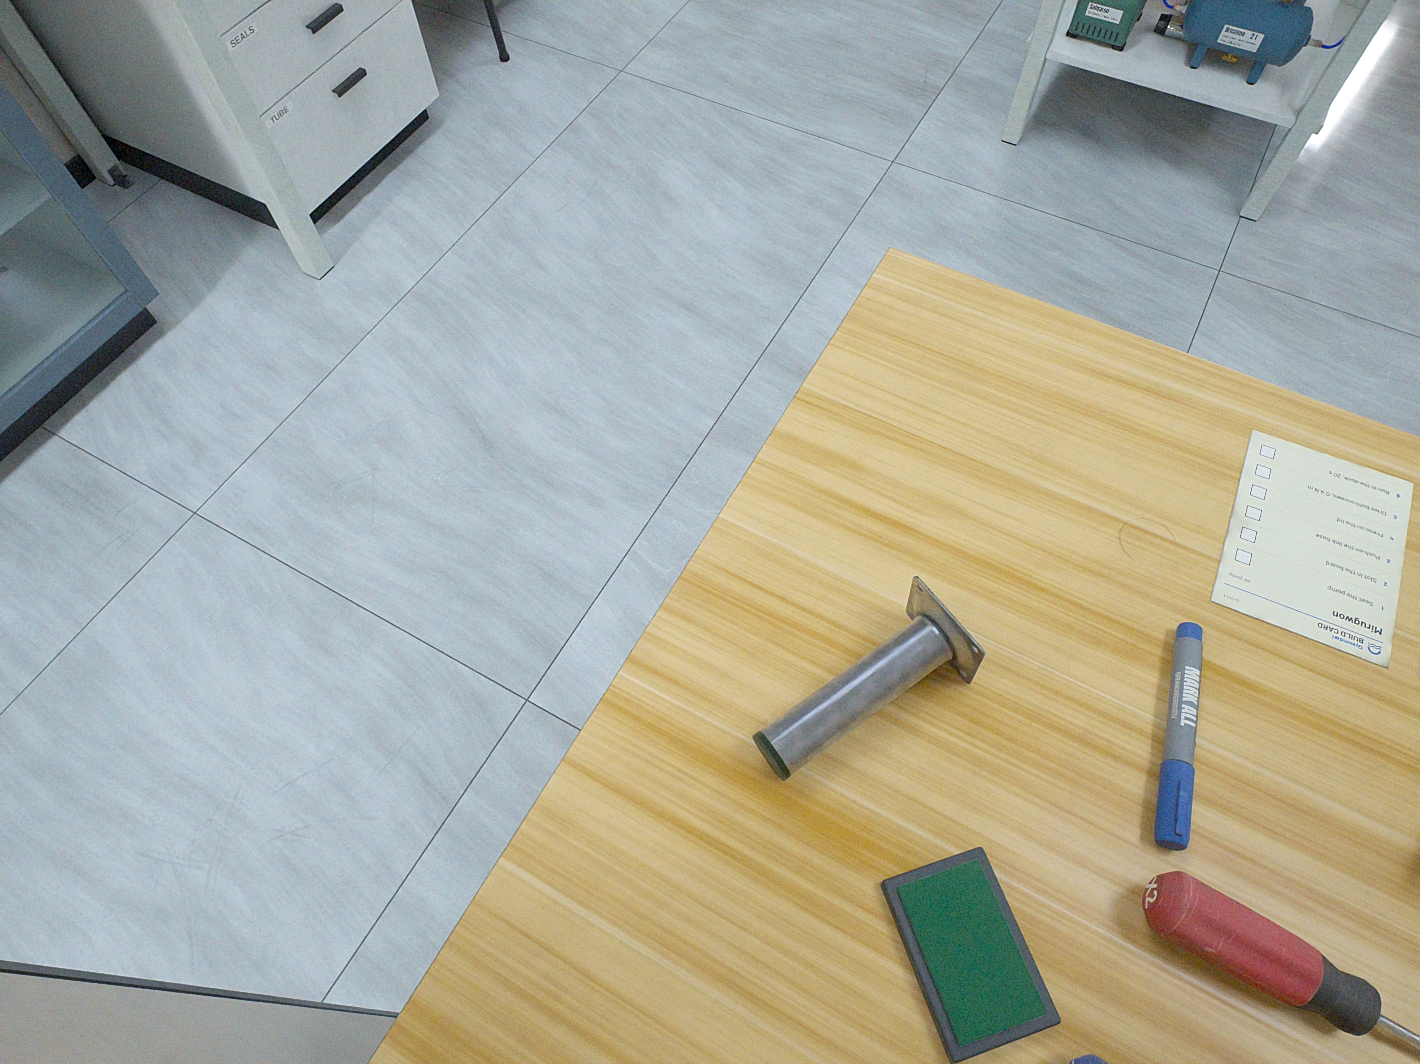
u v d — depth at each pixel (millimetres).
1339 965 477
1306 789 522
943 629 524
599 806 525
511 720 1484
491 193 2116
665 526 1660
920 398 667
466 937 492
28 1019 368
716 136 2200
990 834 513
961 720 546
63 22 1828
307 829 1404
